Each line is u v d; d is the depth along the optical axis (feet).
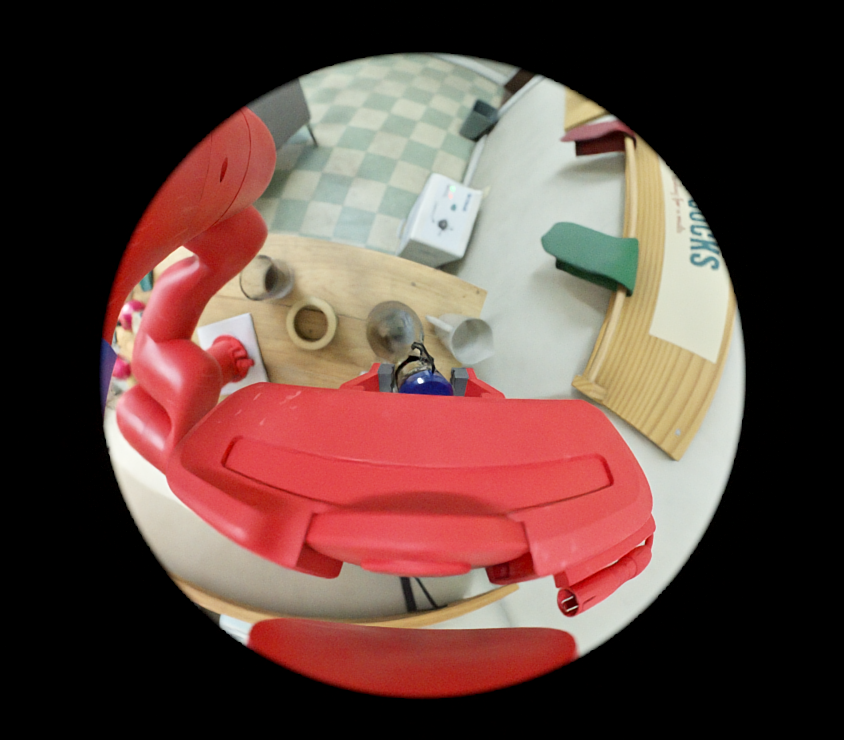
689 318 0.292
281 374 1.286
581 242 0.666
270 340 1.159
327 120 1.588
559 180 0.932
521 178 1.408
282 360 1.246
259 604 0.386
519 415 0.240
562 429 0.215
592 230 0.606
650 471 0.422
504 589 0.544
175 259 0.572
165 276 0.246
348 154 2.260
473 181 2.685
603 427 0.212
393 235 3.393
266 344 1.160
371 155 2.395
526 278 1.428
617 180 0.456
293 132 1.146
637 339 0.560
